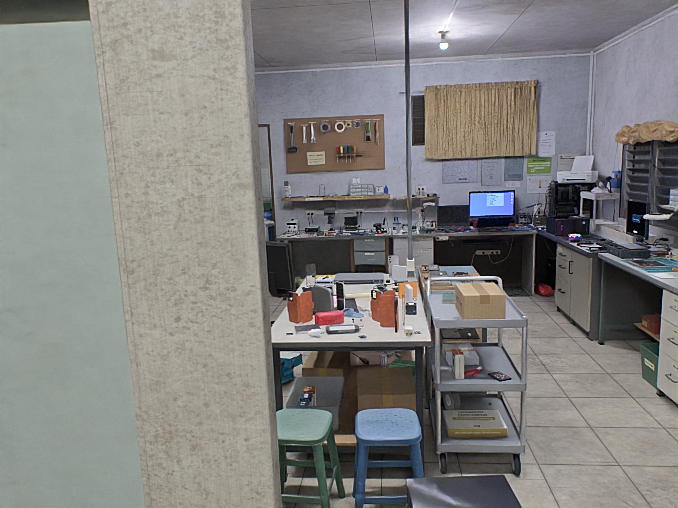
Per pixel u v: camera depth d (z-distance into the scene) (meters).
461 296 2.668
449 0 4.000
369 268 6.782
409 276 3.842
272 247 4.772
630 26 5.109
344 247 6.762
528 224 6.363
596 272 4.488
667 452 2.878
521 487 2.619
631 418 3.252
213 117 0.484
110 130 0.496
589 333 4.582
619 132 5.196
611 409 3.372
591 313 4.551
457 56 6.241
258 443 0.537
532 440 3.042
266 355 0.525
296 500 2.311
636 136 4.861
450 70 6.291
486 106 6.278
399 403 2.725
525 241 6.335
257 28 4.597
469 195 6.420
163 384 0.534
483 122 6.298
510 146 6.333
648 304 4.498
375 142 6.486
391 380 2.893
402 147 6.489
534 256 6.005
